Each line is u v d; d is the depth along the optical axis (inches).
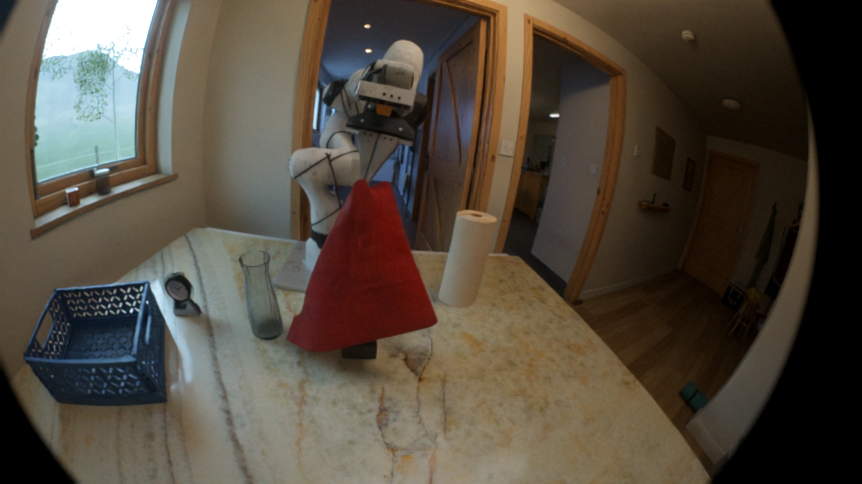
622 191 58.40
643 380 27.57
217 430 8.11
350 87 27.92
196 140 42.38
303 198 51.40
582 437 8.27
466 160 57.27
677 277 72.41
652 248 69.43
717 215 54.43
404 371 17.04
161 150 33.99
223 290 22.61
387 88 13.70
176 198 37.45
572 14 42.65
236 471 5.85
